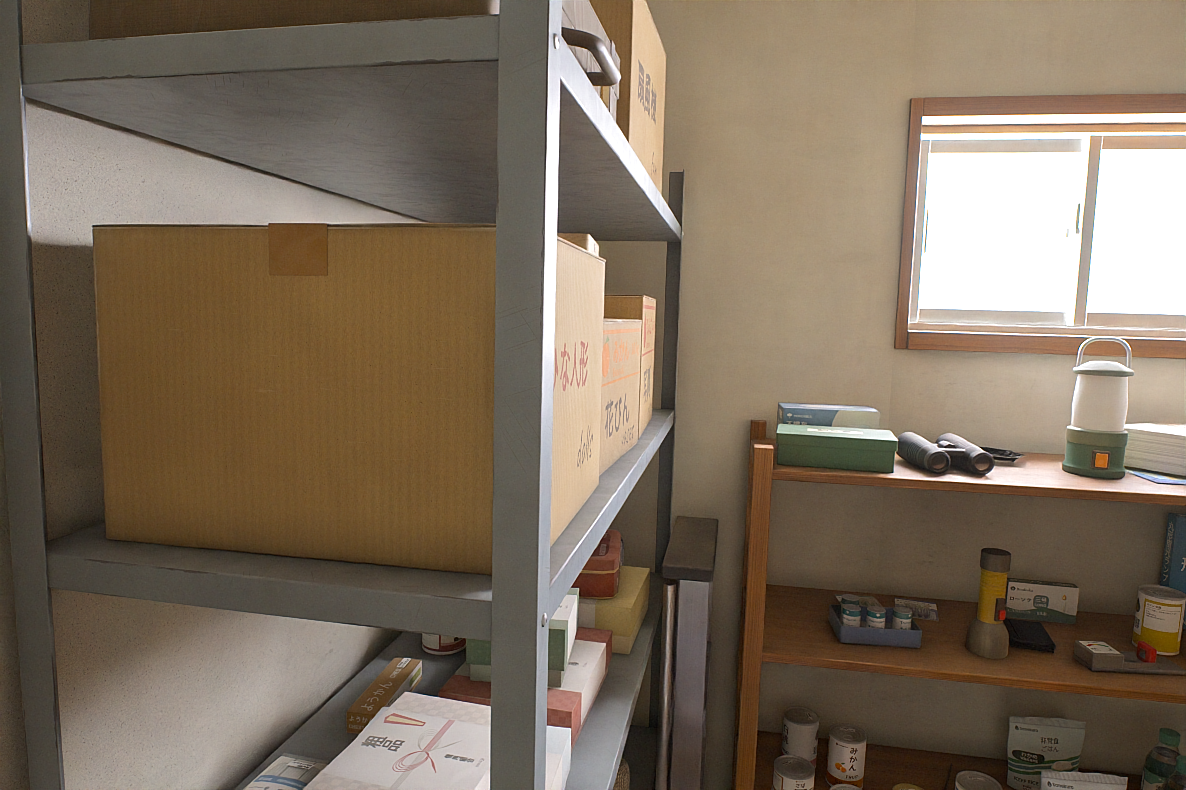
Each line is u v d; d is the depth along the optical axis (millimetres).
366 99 647
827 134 1775
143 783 864
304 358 649
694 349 1889
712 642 1960
